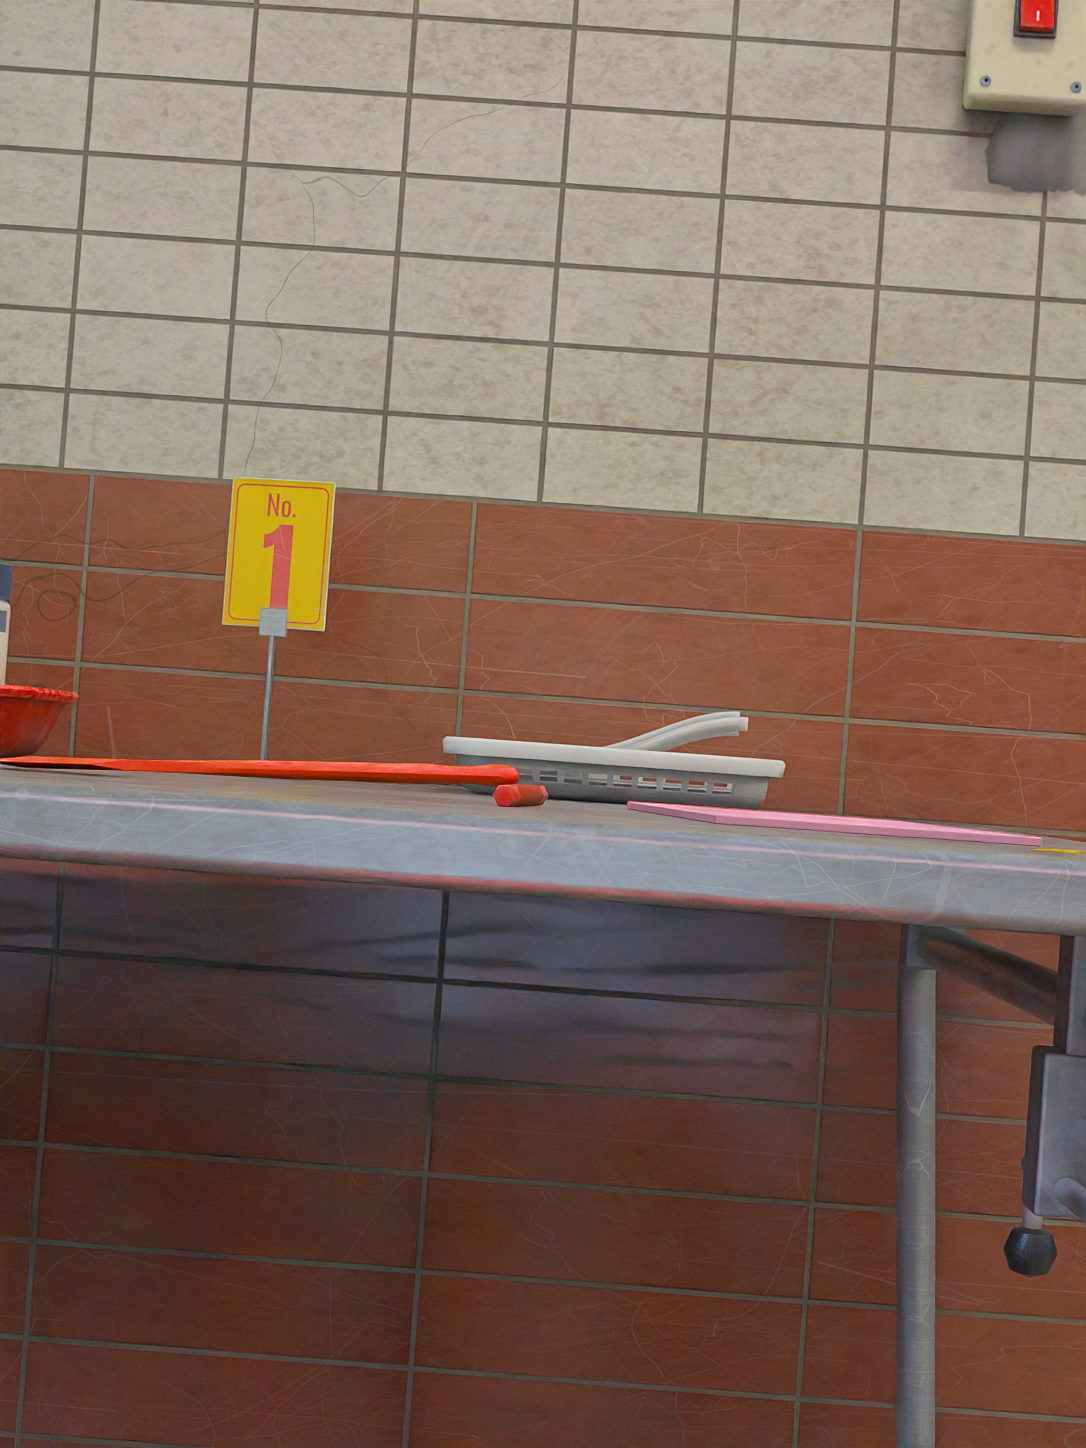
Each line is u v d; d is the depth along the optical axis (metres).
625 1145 1.352
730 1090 1.352
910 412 1.358
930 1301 1.241
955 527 1.356
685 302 1.362
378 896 1.357
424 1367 1.351
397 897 1.357
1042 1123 0.833
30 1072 1.358
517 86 1.366
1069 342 1.358
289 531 1.246
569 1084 1.353
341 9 1.369
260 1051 1.356
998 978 0.984
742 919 1.354
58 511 1.365
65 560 1.364
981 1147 1.348
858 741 1.355
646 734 1.261
